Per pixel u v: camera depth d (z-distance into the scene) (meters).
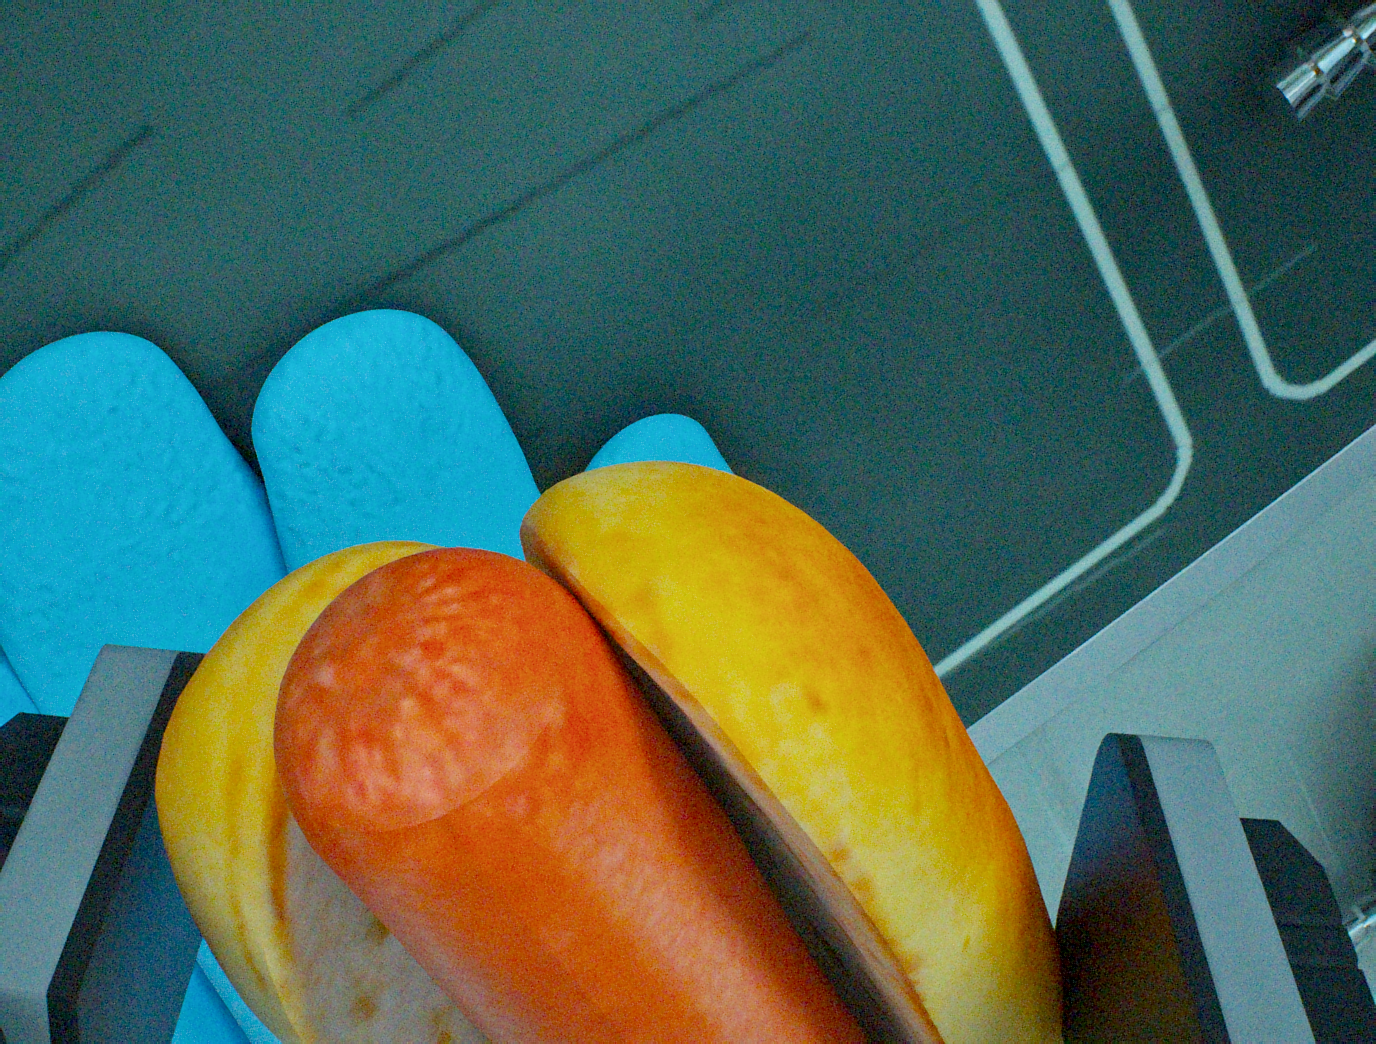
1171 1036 0.119
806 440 0.245
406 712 0.104
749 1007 0.126
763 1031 0.128
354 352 0.209
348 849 0.106
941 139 0.231
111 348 0.202
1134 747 0.138
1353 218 0.260
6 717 0.211
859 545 0.256
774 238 0.229
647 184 0.220
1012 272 0.244
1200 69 0.240
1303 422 0.275
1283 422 0.274
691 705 0.109
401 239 0.213
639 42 0.211
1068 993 0.145
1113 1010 0.133
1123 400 0.261
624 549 0.112
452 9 0.202
